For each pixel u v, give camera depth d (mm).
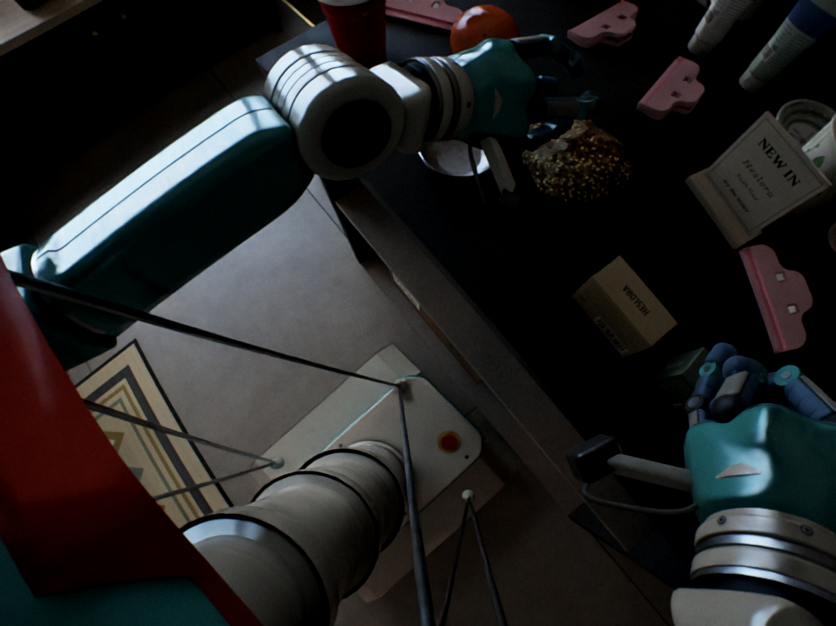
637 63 476
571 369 376
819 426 158
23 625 59
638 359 376
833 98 1244
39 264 204
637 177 429
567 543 1034
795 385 194
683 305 389
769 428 163
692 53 480
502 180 298
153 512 87
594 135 409
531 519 1056
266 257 1283
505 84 270
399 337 1203
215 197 217
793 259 398
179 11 1248
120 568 72
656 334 323
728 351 259
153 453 1122
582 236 411
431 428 901
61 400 92
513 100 277
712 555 152
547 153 401
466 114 270
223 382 1181
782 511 148
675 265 400
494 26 397
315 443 1001
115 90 1321
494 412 1042
